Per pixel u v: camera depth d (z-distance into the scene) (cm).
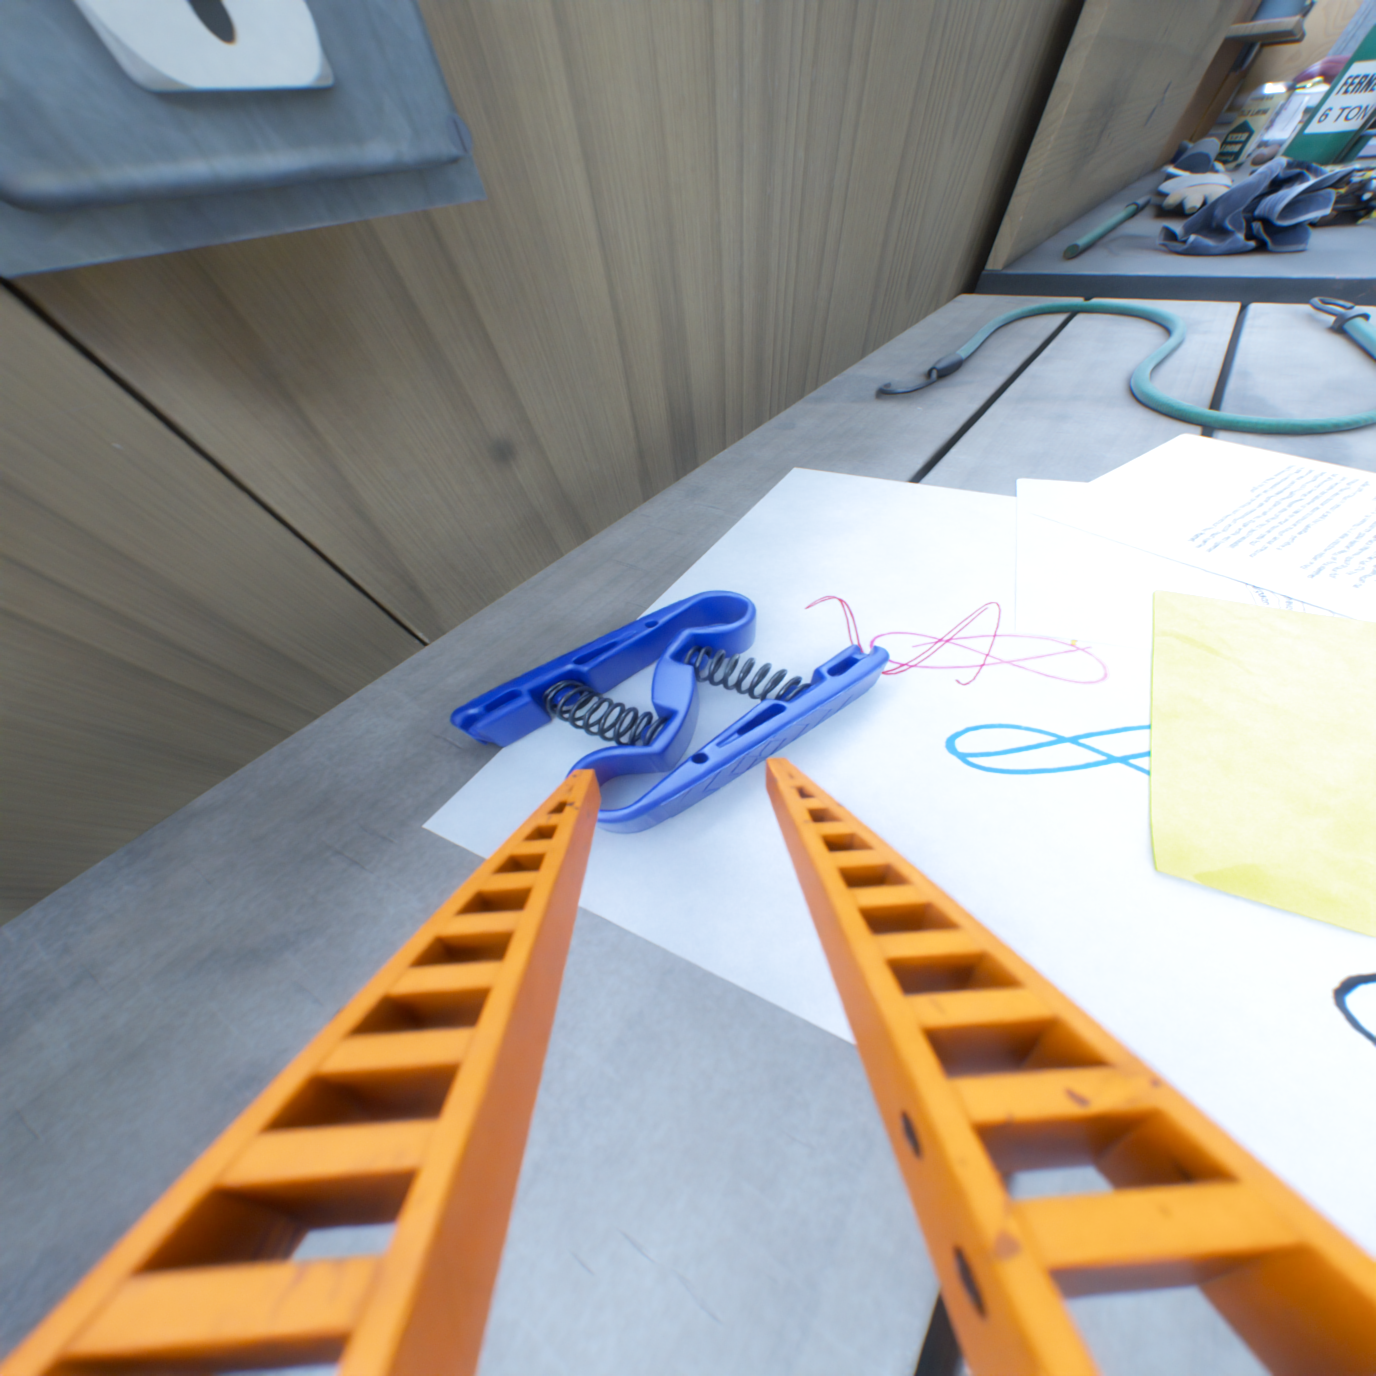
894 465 27.1
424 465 19.4
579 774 10.1
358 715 17.6
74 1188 9.8
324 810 15.1
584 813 9.0
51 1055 11.3
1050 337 41.0
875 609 19.4
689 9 18.2
